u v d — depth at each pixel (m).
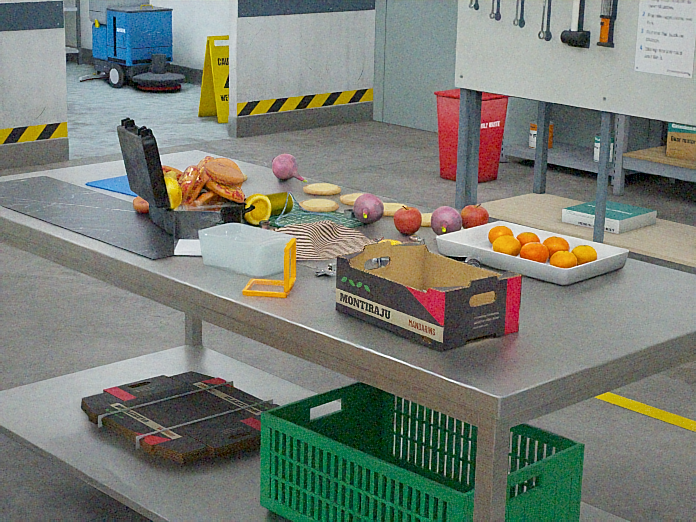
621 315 2.710
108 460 3.452
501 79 6.084
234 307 2.743
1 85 8.107
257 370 4.111
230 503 3.231
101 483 3.327
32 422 3.679
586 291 2.865
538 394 2.329
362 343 2.507
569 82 5.817
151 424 3.610
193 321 4.285
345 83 9.973
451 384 2.336
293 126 9.715
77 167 3.953
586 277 2.942
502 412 2.271
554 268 2.895
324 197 3.657
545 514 2.951
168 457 3.466
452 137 8.124
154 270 2.938
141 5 11.313
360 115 10.136
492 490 2.365
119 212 3.427
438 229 3.249
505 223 3.267
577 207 6.253
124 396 3.800
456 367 2.394
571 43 5.713
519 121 9.221
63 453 3.487
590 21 5.688
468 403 2.314
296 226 3.102
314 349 2.585
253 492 3.292
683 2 5.353
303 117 9.761
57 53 8.317
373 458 2.900
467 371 2.376
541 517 2.942
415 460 3.498
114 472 3.383
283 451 3.114
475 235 3.213
